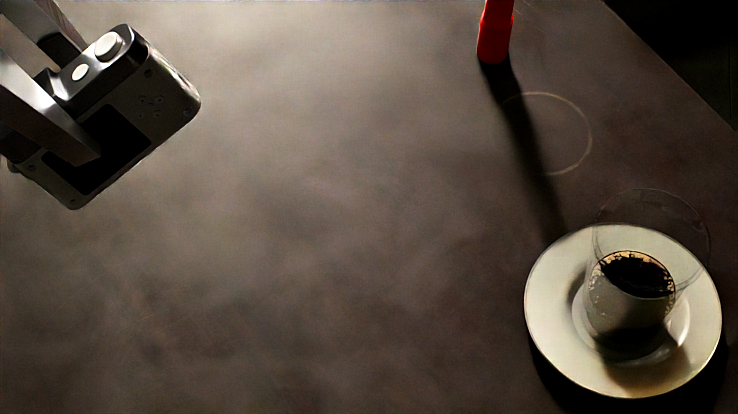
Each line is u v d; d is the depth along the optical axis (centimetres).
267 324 74.5
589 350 73.2
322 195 79.2
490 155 81.1
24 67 83.8
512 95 83.6
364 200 79.1
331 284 76.0
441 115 82.6
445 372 73.3
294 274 76.3
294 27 86.1
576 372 72.0
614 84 84.4
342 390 72.5
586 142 81.8
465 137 81.8
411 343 74.2
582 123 82.6
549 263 75.7
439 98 83.3
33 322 74.1
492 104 83.2
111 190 79.0
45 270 75.9
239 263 76.6
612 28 86.9
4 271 75.8
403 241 77.7
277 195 79.1
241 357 73.4
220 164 80.2
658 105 83.6
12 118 54.0
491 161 80.9
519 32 86.4
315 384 72.7
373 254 77.2
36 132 55.3
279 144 81.1
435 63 84.8
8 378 72.2
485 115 82.7
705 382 73.3
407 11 87.1
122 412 71.4
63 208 78.2
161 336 73.9
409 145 81.3
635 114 83.1
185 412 71.5
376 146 81.2
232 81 83.6
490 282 76.4
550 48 85.8
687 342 73.2
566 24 86.9
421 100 83.2
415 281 76.3
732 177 80.8
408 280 76.3
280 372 73.0
